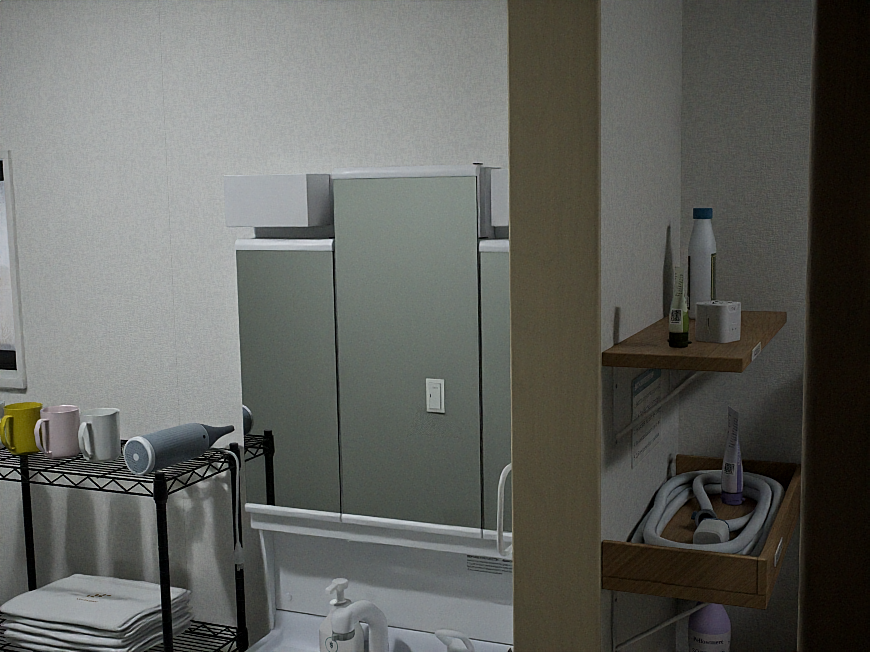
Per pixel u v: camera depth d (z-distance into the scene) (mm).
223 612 2543
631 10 1637
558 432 1534
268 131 2340
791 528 1791
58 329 2629
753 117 1955
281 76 2312
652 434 1853
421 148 2209
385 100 2227
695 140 1999
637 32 1676
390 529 2235
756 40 1937
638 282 1737
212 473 2507
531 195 1507
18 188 2623
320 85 2279
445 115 2180
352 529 2270
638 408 1751
